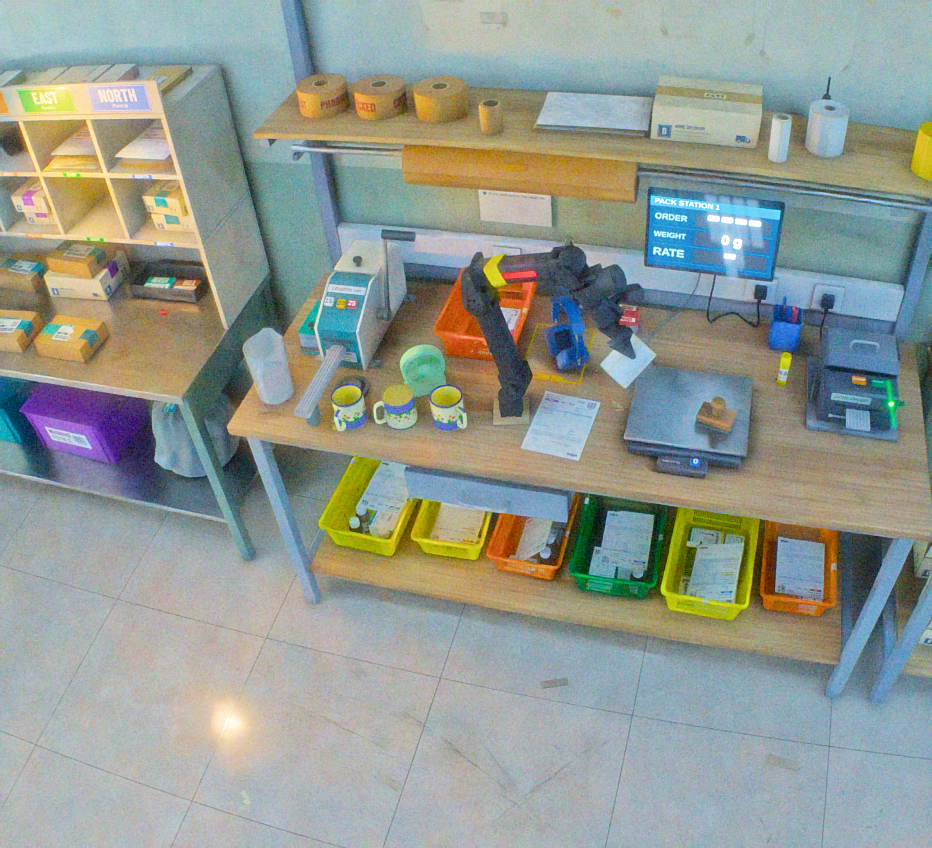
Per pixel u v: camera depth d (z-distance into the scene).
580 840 2.365
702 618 2.647
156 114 2.230
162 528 3.261
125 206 2.525
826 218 2.308
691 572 2.763
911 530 1.983
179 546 3.196
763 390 2.342
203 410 2.702
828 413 2.204
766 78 2.086
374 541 2.829
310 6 2.260
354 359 2.477
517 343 2.536
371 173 2.601
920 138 1.840
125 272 2.981
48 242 3.112
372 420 2.358
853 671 2.659
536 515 2.318
